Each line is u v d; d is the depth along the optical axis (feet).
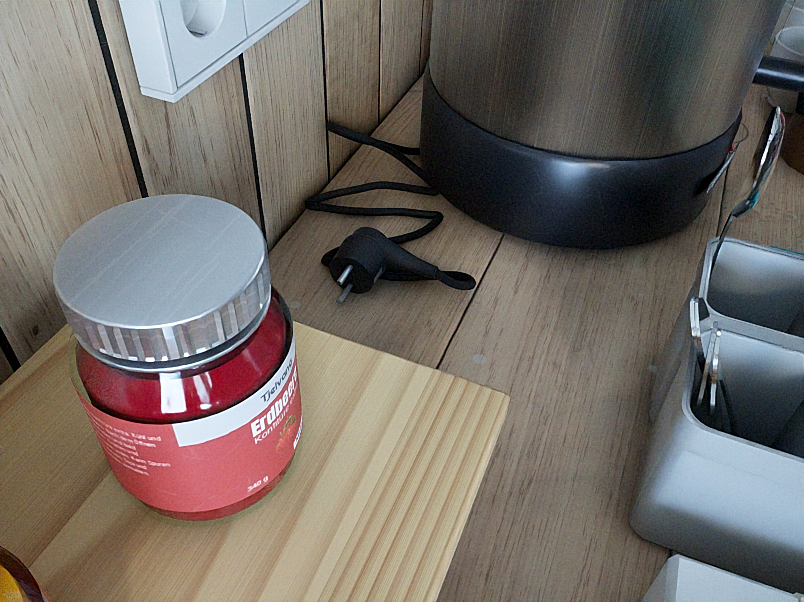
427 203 2.034
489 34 1.608
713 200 2.090
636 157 1.681
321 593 0.822
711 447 1.068
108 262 0.700
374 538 0.873
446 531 0.883
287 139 1.806
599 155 1.673
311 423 0.993
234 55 1.352
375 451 0.963
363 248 1.693
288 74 1.714
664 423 1.228
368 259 1.681
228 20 1.308
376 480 0.931
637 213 1.790
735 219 2.026
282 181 1.848
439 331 1.671
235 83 1.515
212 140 1.496
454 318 1.704
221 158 1.548
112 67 1.174
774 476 1.056
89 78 1.127
